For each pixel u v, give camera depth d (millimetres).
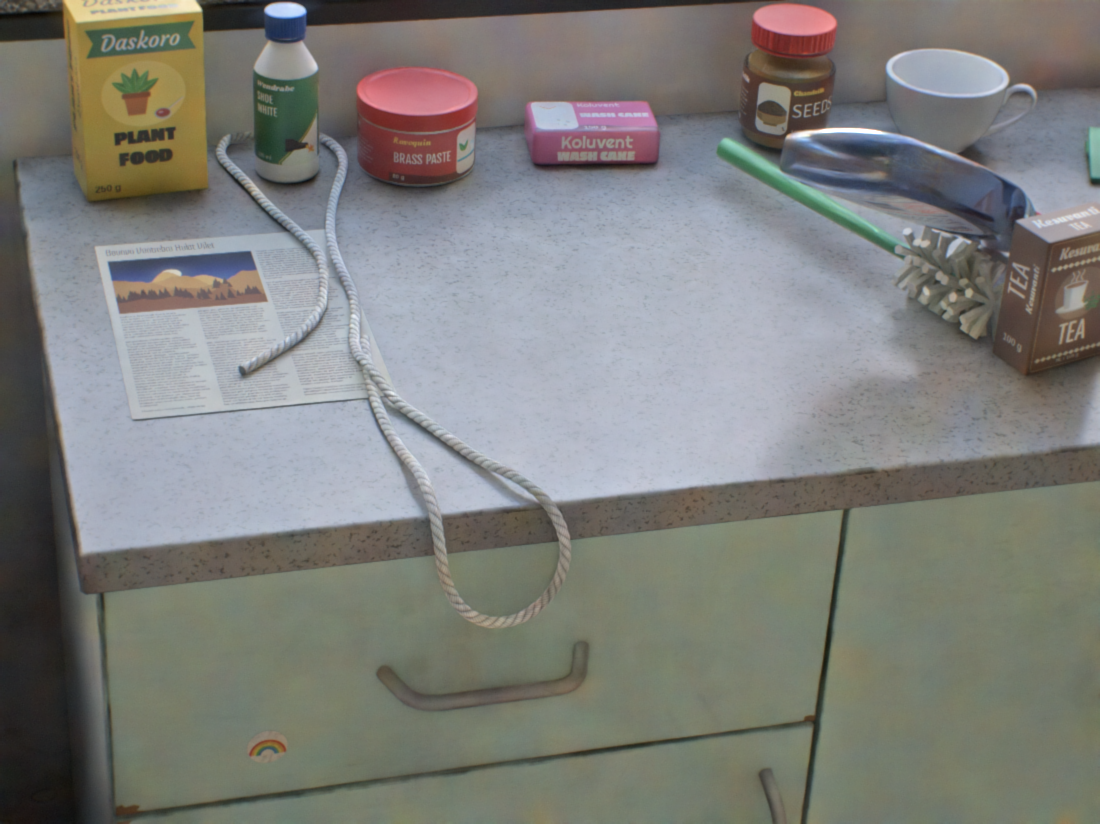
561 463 1422
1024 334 1533
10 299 1857
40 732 2086
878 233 1646
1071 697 1598
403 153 1728
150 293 1580
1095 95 1957
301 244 1653
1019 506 1494
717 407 1488
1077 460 1474
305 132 1719
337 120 1850
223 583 1363
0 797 2112
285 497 1375
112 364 1498
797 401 1500
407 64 1841
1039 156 1845
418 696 1402
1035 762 1622
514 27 1849
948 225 1539
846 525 1467
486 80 1866
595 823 1542
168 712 1401
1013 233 1520
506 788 1505
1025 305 1526
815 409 1492
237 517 1355
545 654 1455
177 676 1389
